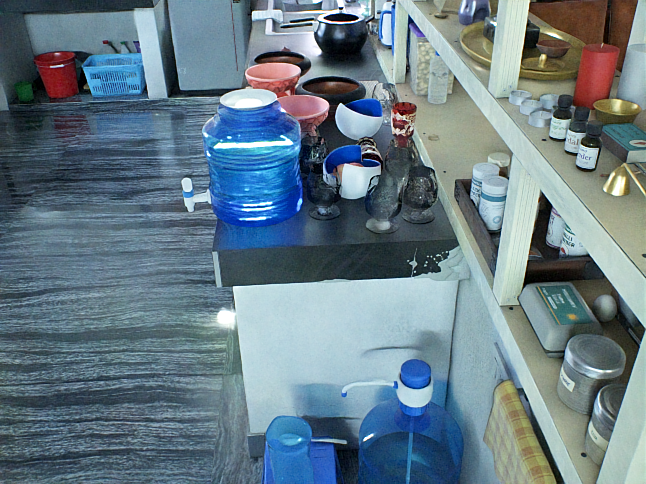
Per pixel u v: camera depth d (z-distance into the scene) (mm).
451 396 1843
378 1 2966
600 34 3486
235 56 4609
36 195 3542
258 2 3930
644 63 1074
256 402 1869
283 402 1875
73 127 4413
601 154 962
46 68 4648
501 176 1507
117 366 2348
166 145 4106
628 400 741
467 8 1633
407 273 1568
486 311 1446
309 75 2644
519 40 1129
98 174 3757
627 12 3457
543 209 1521
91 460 1986
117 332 2514
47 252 3032
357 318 1724
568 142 954
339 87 2298
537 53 1417
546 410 1000
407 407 1518
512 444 1122
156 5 4519
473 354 1576
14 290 2773
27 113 4673
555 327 1055
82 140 4209
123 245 3071
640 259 719
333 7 4060
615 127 995
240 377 2285
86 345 2452
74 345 2453
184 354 2396
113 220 3282
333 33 2812
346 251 1524
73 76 4780
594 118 1088
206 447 2020
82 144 4151
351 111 1965
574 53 1411
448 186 1649
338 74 2647
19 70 4945
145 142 4156
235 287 1648
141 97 4772
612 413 858
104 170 3803
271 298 1672
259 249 1508
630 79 1098
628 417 743
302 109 2031
